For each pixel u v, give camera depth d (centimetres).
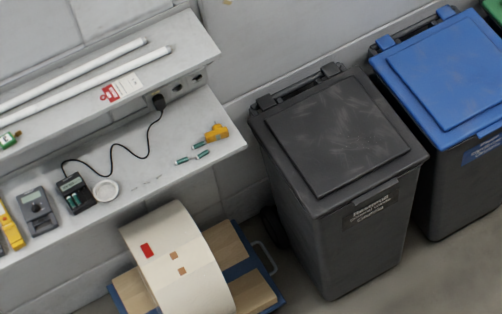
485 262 422.8
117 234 392.5
